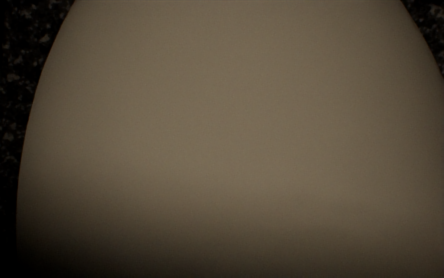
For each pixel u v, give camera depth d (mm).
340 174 112
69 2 404
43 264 122
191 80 126
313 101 122
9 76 421
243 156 112
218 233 103
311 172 111
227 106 120
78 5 185
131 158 118
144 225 108
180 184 110
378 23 152
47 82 162
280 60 128
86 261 111
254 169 110
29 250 131
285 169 110
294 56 130
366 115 124
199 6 143
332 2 149
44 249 123
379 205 111
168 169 113
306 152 113
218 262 99
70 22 178
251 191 107
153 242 105
